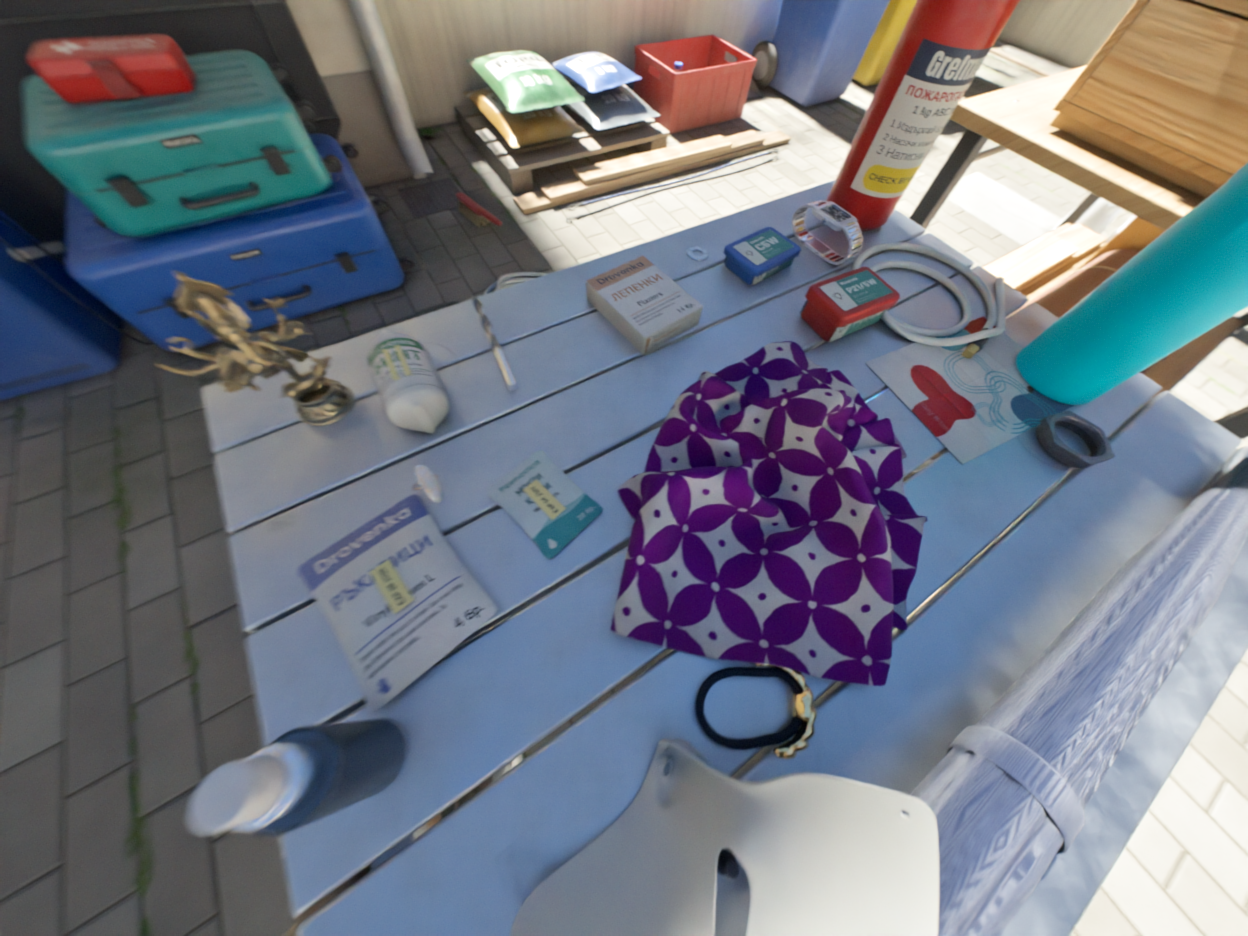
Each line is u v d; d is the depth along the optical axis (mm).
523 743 240
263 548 284
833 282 413
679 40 2134
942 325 450
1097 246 1292
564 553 297
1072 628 273
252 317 1227
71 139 861
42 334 1035
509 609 276
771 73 2382
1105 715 226
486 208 1686
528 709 248
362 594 259
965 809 204
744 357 405
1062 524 337
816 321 422
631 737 245
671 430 328
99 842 700
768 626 278
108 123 890
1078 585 311
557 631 271
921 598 298
